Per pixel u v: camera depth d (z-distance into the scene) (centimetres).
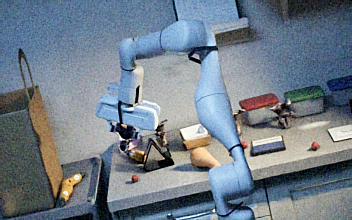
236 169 209.0
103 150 323.6
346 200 274.2
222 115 214.6
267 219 275.0
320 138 278.4
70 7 307.6
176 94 318.3
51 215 278.4
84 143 322.5
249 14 310.6
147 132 322.2
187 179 269.8
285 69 317.0
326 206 274.6
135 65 257.4
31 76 295.7
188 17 302.5
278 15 311.1
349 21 312.7
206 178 267.0
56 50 311.9
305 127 291.6
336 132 278.3
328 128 285.7
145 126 263.4
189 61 314.9
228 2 302.1
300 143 278.0
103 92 317.1
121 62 254.5
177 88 317.7
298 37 313.7
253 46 314.1
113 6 308.1
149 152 302.7
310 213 275.1
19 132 277.2
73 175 312.3
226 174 208.5
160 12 309.3
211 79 219.1
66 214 278.5
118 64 314.3
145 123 262.9
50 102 317.5
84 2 307.3
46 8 307.4
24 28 309.2
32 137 277.7
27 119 276.0
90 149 323.3
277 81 318.2
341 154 265.3
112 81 316.0
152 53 241.5
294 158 266.7
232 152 213.0
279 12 310.8
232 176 208.1
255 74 317.2
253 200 273.6
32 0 306.4
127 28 310.5
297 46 314.7
